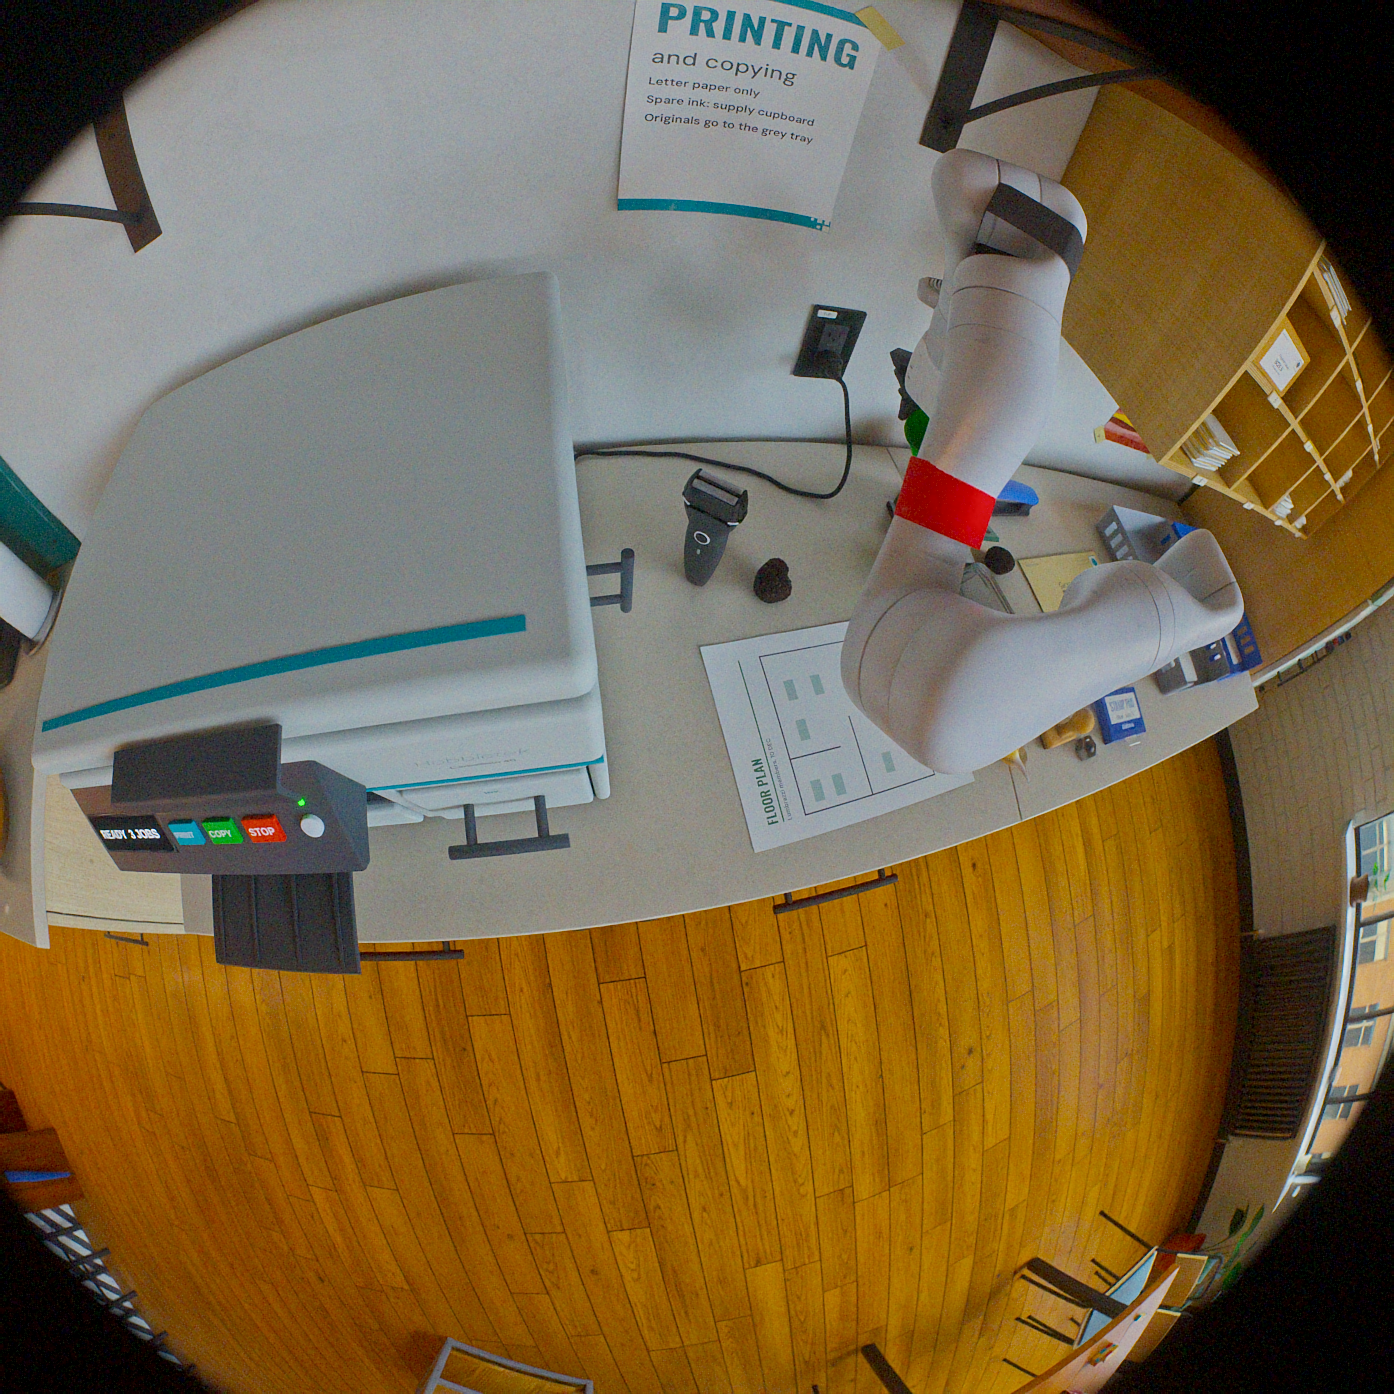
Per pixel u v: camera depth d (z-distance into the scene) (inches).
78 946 36.54
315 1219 31.12
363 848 12.08
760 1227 36.72
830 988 46.61
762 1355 27.60
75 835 16.72
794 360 22.35
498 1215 35.65
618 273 16.85
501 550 9.85
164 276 8.63
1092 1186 34.33
